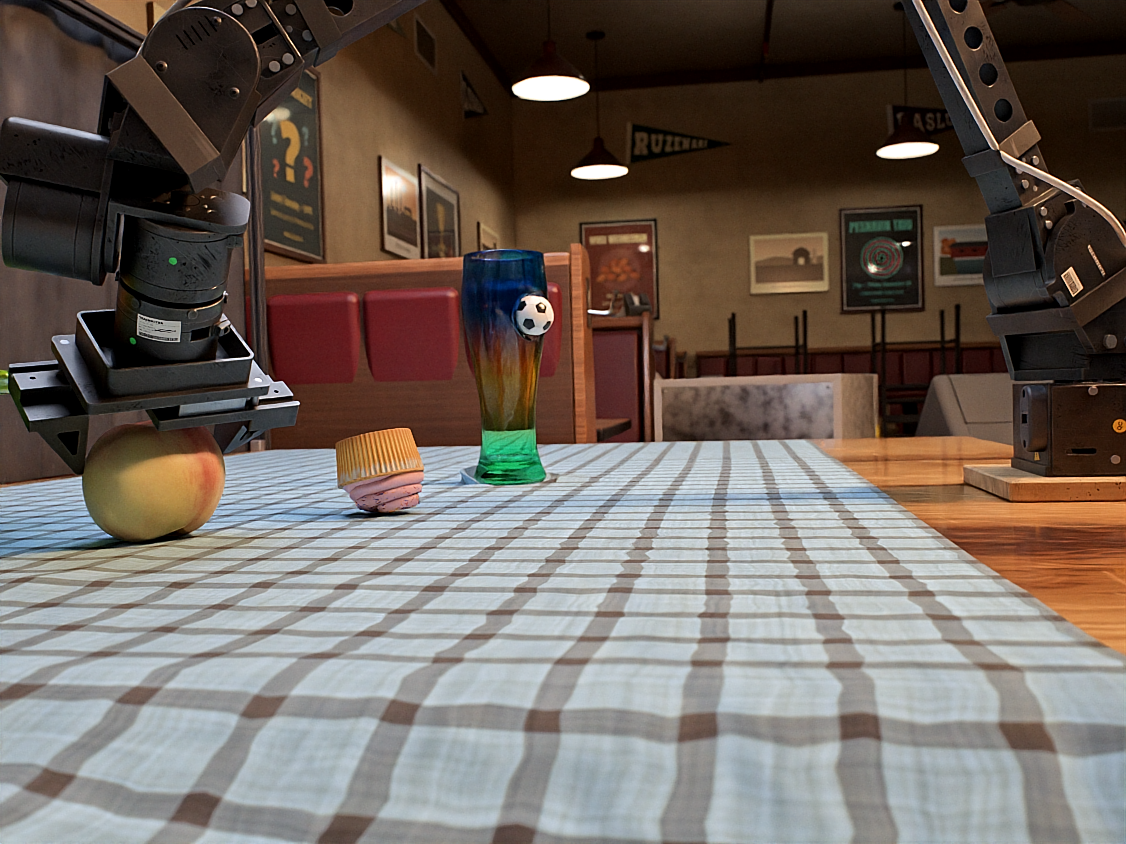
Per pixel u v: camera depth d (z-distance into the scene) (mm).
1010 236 736
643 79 6810
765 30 5729
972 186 6532
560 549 551
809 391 2497
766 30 5722
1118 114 6376
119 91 514
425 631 368
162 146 523
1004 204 742
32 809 248
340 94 3810
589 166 5891
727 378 2592
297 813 251
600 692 282
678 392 2654
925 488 823
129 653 342
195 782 262
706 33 6057
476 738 268
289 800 255
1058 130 6439
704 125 6786
